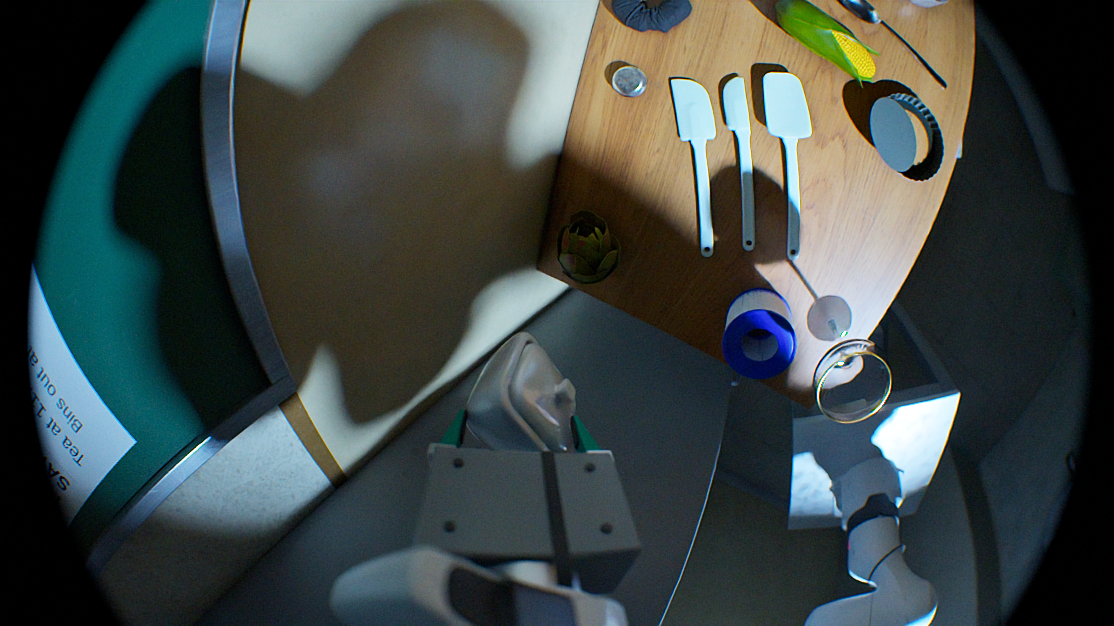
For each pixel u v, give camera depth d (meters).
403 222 0.293
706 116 0.345
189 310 0.117
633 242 0.498
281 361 0.202
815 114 0.272
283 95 0.123
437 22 0.182
